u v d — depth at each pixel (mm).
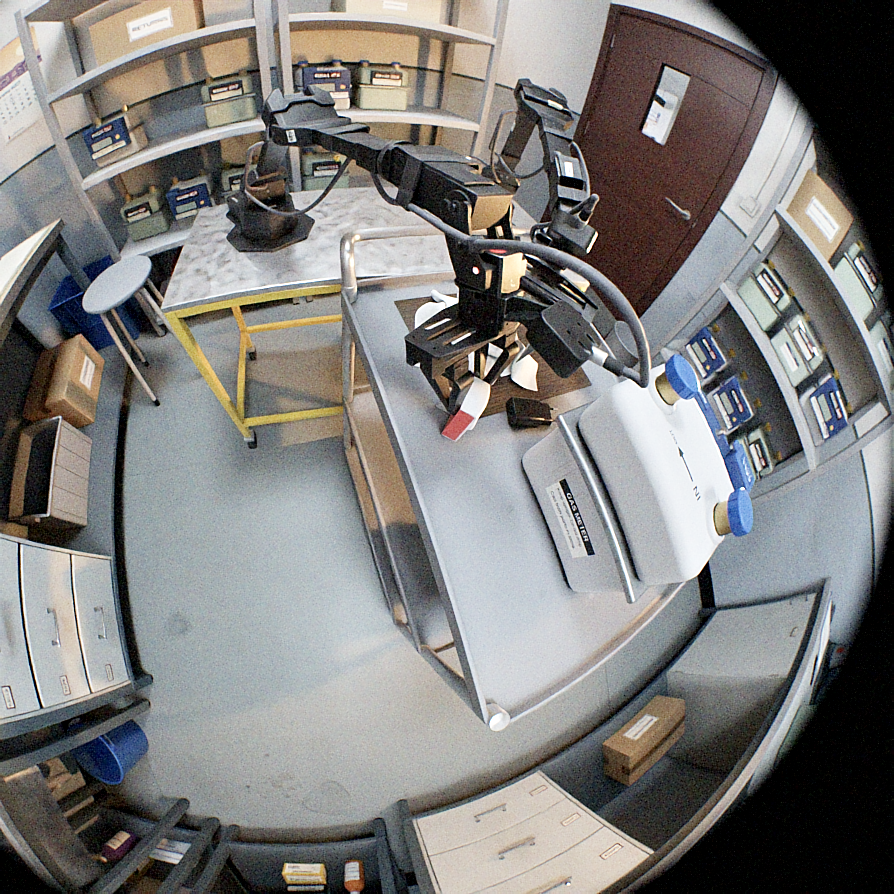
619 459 201
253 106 743
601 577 226
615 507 212
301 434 1259
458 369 258
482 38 462
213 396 1339
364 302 480
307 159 1028
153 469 1180
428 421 386
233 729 722
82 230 1097
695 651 524
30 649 361
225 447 1231
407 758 675
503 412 393
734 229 436
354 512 1121
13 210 754
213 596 967
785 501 365
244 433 1117
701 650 495
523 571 300
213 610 943
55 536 876
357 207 716
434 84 883
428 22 428
